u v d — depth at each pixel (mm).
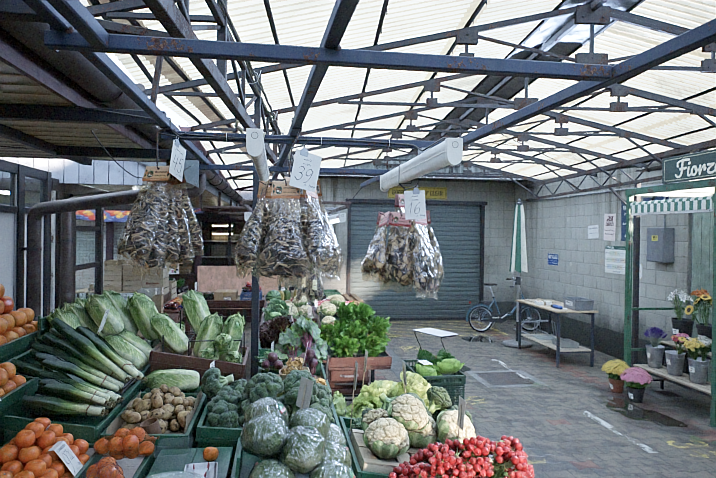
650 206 6318
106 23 1722
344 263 11512
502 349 8891
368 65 1130
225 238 12688
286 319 4928
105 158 3454
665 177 6042
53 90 1784
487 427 5277
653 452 4730
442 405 2812
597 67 1197
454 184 11850
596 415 5678
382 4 3129
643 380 6045
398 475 2184
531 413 5712
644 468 4397
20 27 1383
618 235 8367
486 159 10120
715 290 5369
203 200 7740
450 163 1834
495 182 11946
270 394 2536
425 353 4940
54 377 2379
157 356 3101
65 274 4456
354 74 4475
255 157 1790
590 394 6429
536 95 6049
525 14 3862
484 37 3768
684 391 6619
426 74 4914
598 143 7347
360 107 5568
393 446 2282
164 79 3637
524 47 3786
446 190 11814
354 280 11595
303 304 6271
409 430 2454
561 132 6351
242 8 2792
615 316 8421
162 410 2462
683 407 5993
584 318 9267
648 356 6548
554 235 10302
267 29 3157
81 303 3392
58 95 1850
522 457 2030
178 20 1653
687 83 4820
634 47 4390
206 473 2045
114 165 4542
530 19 3778
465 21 3705
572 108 5084
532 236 11195
